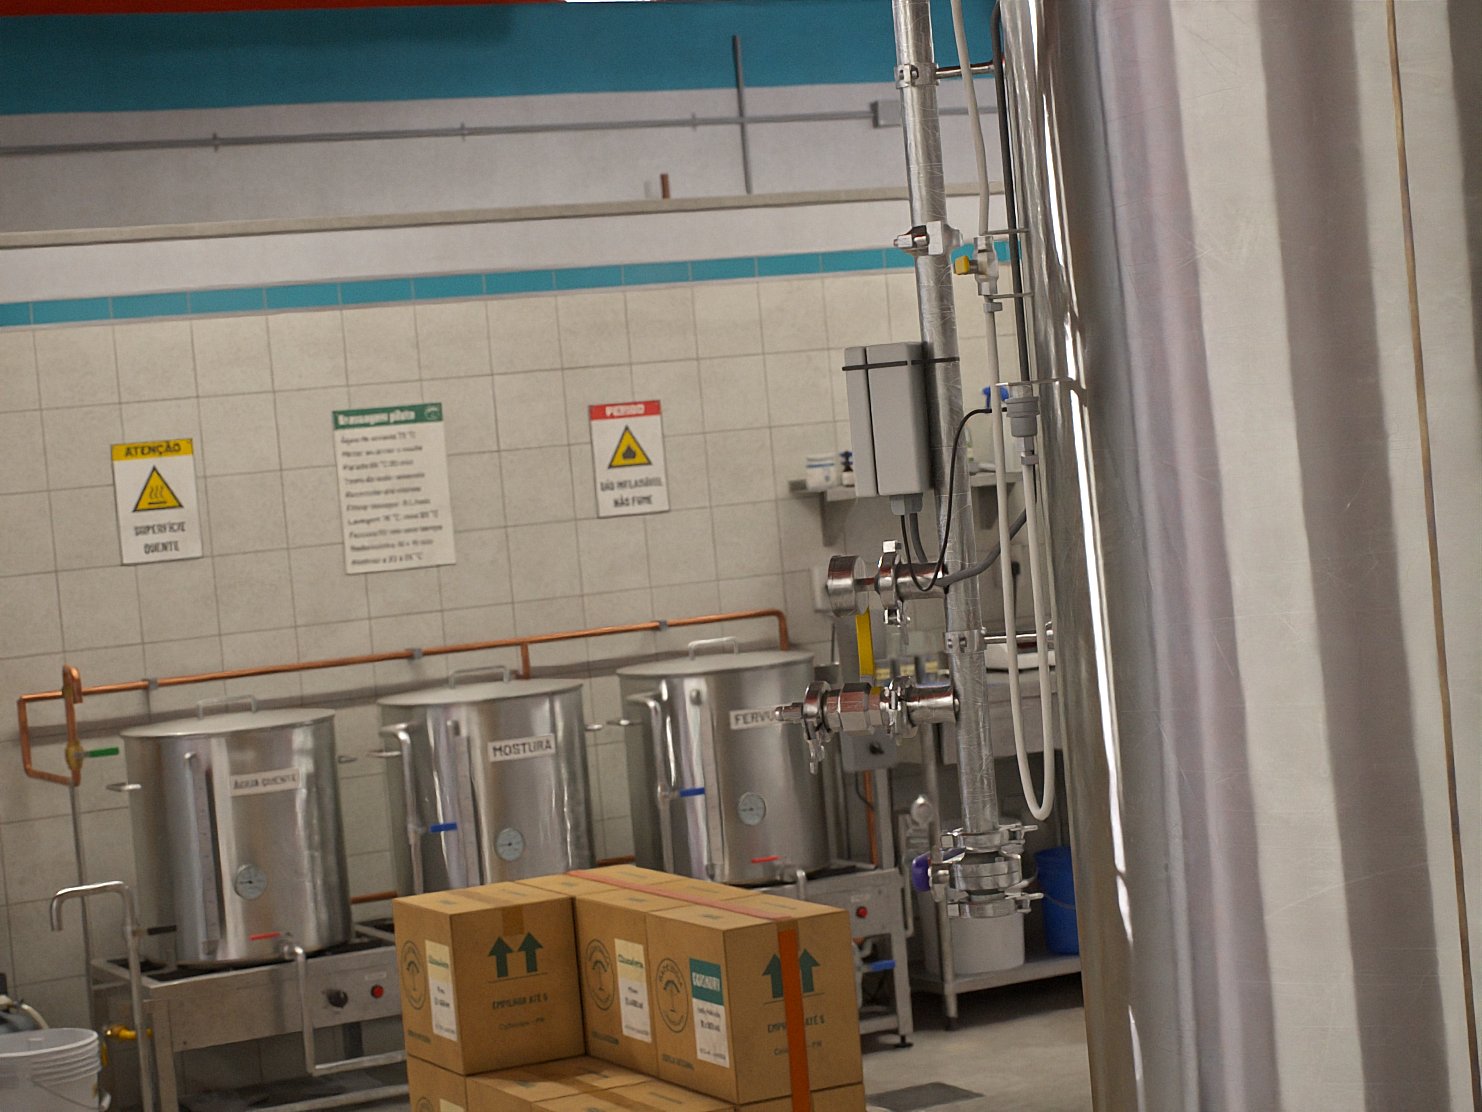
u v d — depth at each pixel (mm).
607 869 6625
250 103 11459
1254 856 2930
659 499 8886
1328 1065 2894
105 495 8218
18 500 8121
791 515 9067
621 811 8837
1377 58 2794
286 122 11516
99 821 8207
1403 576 2817
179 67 11347
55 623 8161
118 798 8229
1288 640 2884
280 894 7715
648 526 8875
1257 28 2851
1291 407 2862
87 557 8197
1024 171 3185
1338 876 2872
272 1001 7672
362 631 8515
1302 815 2890
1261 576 2897
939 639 9272
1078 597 3137
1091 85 3011
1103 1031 3189
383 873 8537
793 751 8328
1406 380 2803
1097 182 3018
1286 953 2914
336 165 11597
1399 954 2845
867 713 3454
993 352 3202
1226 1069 2980
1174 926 3023
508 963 6225
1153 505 2990
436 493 8603
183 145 11329
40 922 8141
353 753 8503
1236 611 2920
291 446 8433
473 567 8652
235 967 7794
